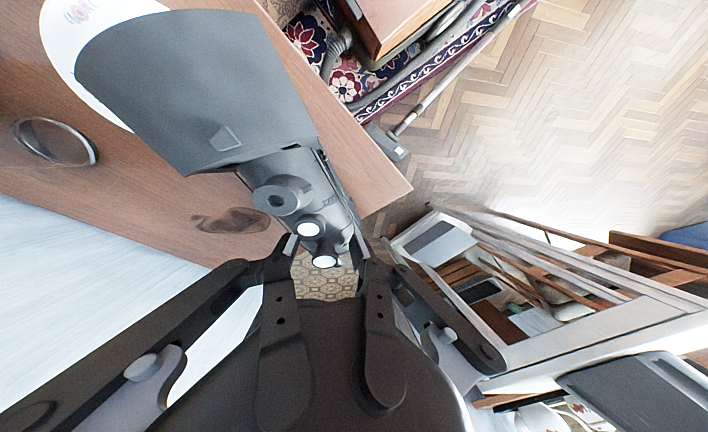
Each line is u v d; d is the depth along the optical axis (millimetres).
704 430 203
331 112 172
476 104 674
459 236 755
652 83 713
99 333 178
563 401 585
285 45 142
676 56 667
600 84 690
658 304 256
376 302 63
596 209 1113
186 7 125
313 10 481
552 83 666
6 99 139
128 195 193
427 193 881
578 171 922
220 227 230
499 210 1011
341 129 182
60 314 171
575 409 486
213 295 56
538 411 521
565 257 366
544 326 1596
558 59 624
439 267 1258
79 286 193
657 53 653
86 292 193
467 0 508
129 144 166
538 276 706
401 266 94
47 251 196
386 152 708
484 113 697
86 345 168
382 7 360
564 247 1314
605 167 930
